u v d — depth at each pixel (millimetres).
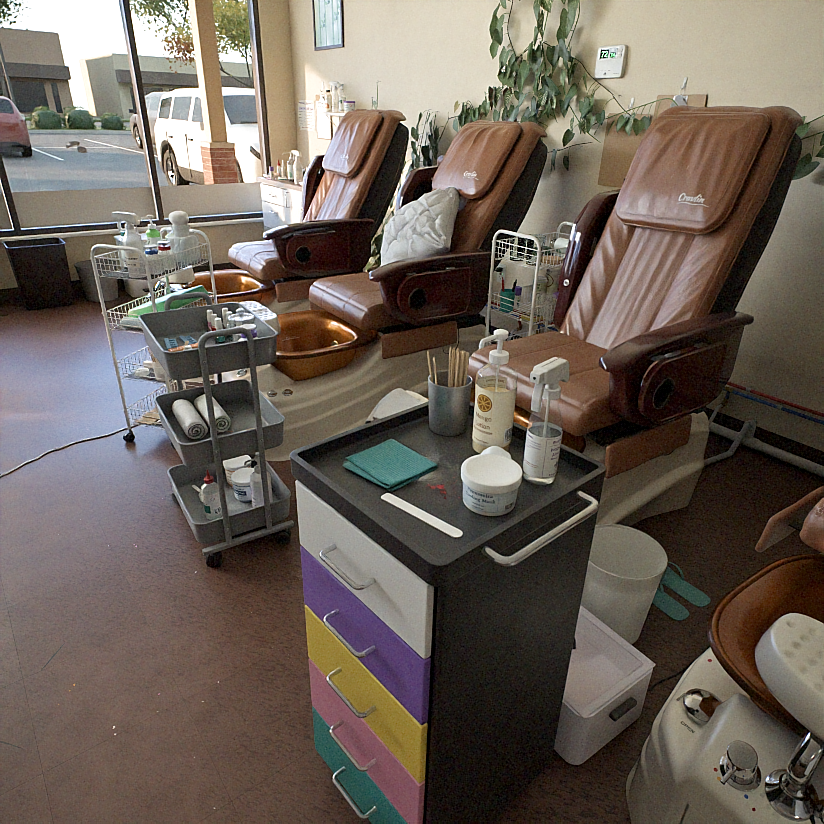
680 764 1112
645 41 2673
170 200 4910
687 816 1084
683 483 2181
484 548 802
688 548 2088
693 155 1924
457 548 828
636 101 2771
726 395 2754
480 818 1146
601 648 1543
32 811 1274
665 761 1155
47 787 1318
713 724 1117
